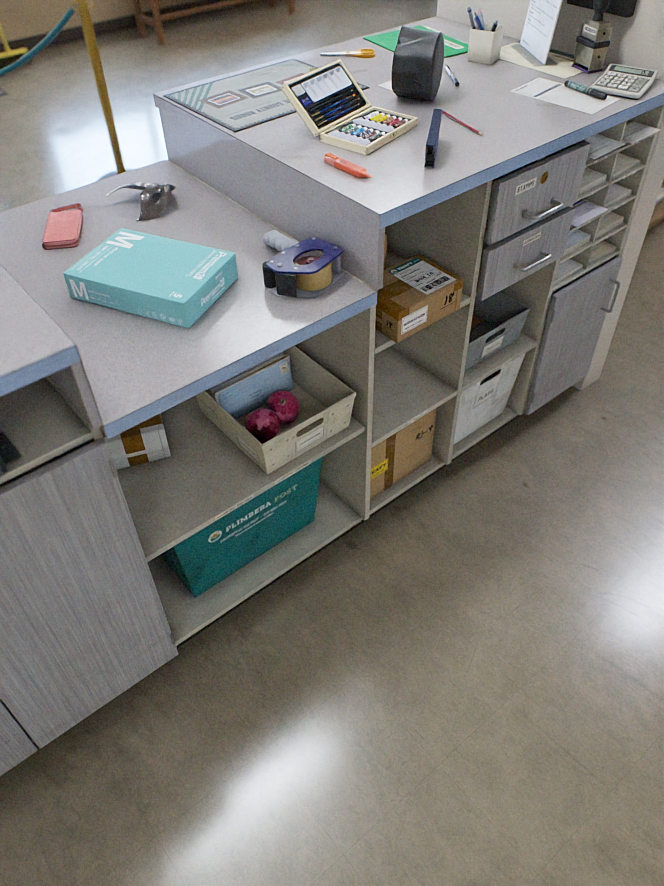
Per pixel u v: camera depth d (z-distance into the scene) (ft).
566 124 5.648
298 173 5.136
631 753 5.690
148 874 5.138
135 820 5.396
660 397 8.715
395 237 6.441
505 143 5.406
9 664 4.707
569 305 7.182
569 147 5.935
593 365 8.628
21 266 5.376
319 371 6.119
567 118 5.735
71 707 5.419
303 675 6.208
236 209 5.971
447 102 6.026
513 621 6.552
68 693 5.298
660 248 11.214
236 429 5.725
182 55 18.456
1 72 10.813
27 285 5.186
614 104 5.933
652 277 10.625
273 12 21.207
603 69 6.550
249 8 21.563
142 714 5.983
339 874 5.118
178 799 5.498
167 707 6.023
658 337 9.575
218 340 4.674
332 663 6.284
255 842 5.275
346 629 6.521
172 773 5.637
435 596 6.755
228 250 5.494
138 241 5.209
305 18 20.700
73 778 5.622
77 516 4.375
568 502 7.552
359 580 6.897
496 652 6.334
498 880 5.075
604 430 8.320
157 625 5.564
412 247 6.323
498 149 5.330
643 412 8.528
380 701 6.030
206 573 6.263
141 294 4.736
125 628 5.316
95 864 5.189
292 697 6.068
